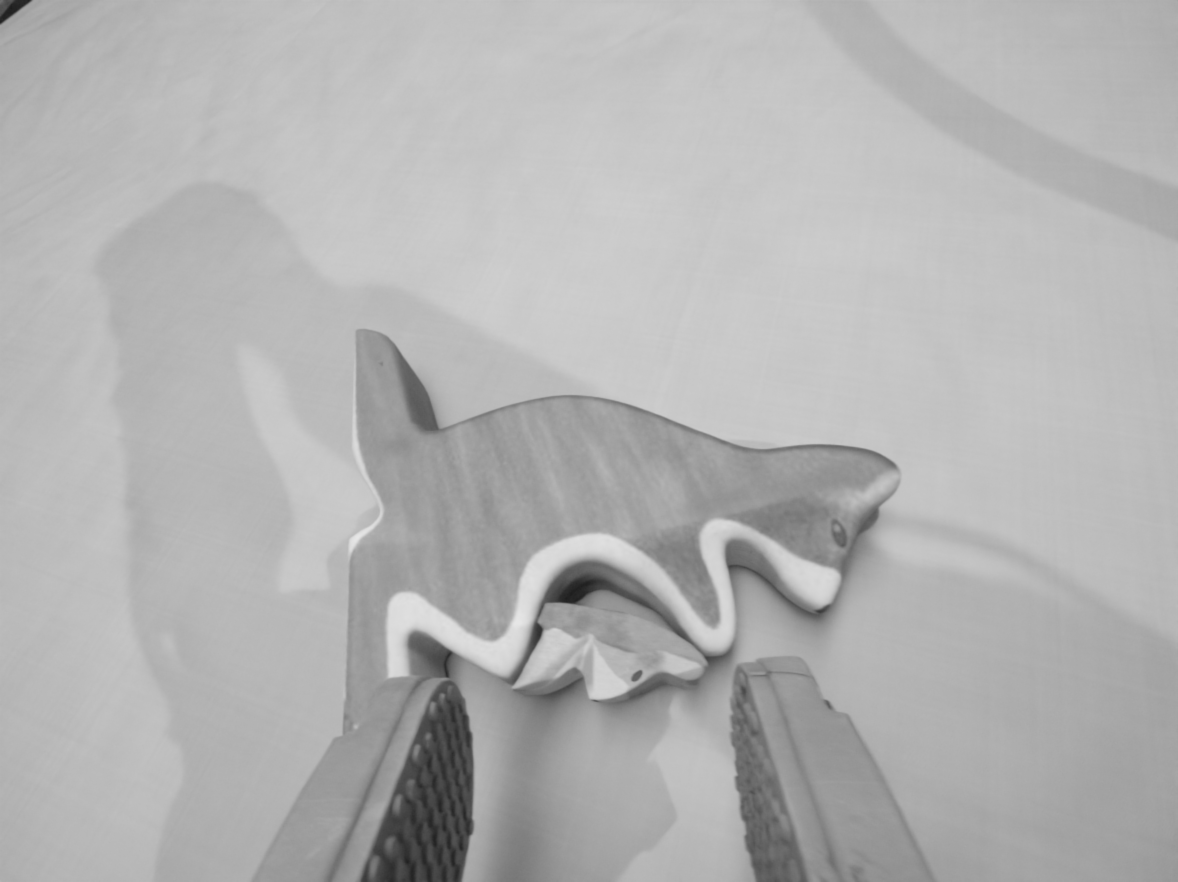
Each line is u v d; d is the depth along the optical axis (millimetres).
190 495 214
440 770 98
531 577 148
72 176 338
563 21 340
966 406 185
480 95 315
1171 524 160
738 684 104
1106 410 178
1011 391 186
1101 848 129
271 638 183
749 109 274
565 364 218
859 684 152
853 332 205
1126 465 169
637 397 206
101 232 306
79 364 258
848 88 271
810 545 147
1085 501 166
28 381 258
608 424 166
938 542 166
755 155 258
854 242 225
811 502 147
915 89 264
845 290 215
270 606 188
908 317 205
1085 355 188
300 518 202
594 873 141
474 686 166
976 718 145
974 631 154
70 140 359
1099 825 131
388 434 176
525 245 252
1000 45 270
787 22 305
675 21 322
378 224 274
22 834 165
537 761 155
